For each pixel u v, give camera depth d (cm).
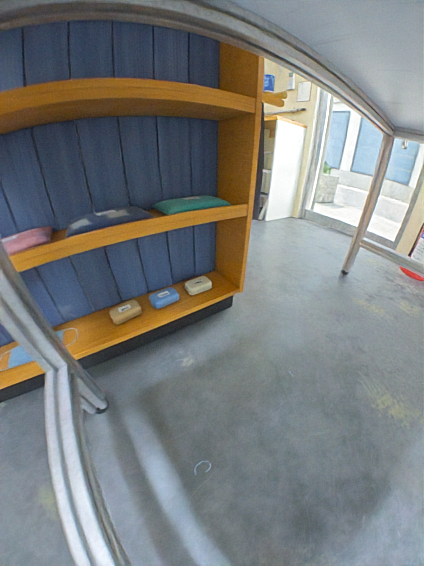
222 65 37.4
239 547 21.2
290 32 18.4
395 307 74.0
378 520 20.3
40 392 43.3
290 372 52.0
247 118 39.6
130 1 9.4
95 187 40.9
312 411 42.6
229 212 49.0
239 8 14.0
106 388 47.1
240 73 34.8
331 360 54.6
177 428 40.3
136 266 58.4
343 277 94.0
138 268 59.1
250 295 81.2
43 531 18.0
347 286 87.3
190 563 18.7
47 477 27.2
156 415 42.5
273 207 165.8
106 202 44.2
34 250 28.6
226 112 37.9
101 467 31.6
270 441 37.7
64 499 13.9
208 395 47.2
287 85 128.6
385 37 12.3
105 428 38.7
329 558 17.0
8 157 26.7
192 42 31.5
